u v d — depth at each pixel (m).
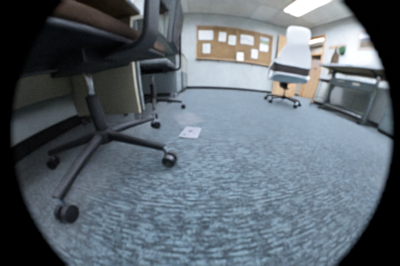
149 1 0.150
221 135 0.594
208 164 0.390
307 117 1.011
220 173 0.351
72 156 0.356
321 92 2.130
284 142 0.525
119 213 0.202
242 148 0.482
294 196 0.245
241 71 3.155
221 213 0.228
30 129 0.300
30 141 0.297
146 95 2.080
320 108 1.687
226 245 0.161
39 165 0.251
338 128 0.742
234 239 0.171
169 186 0.298
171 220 0.209
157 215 0.216
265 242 0.156
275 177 0.320
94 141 0.298
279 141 0.535
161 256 0.137
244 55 2.906
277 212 0.213
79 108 0.624
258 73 3.166
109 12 0.315
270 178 0.318
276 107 1.353
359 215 0.121
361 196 0.164
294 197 0.242
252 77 3.234
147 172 0.341
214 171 0.359
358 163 0.299
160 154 0.434
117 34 0.172
